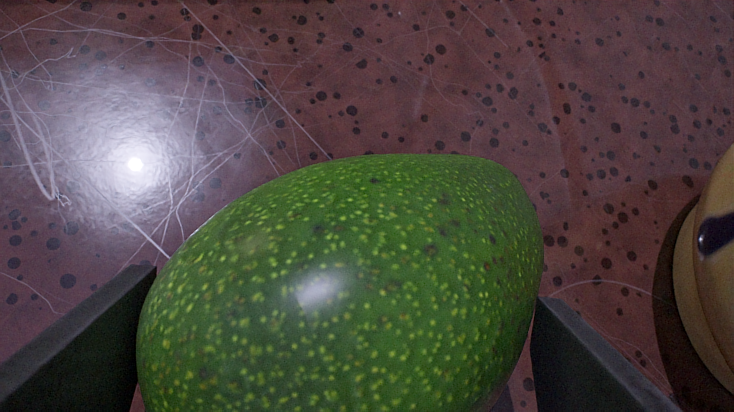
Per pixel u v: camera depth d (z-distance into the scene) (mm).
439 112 161
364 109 157
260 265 83
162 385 84
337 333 79
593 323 153
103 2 151
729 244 127
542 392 102
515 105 167
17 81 140
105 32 148
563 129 168
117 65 147
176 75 149
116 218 136
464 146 160
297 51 158
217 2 157
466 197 101
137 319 98
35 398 65
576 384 89
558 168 164
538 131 166
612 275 158
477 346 88
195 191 142
